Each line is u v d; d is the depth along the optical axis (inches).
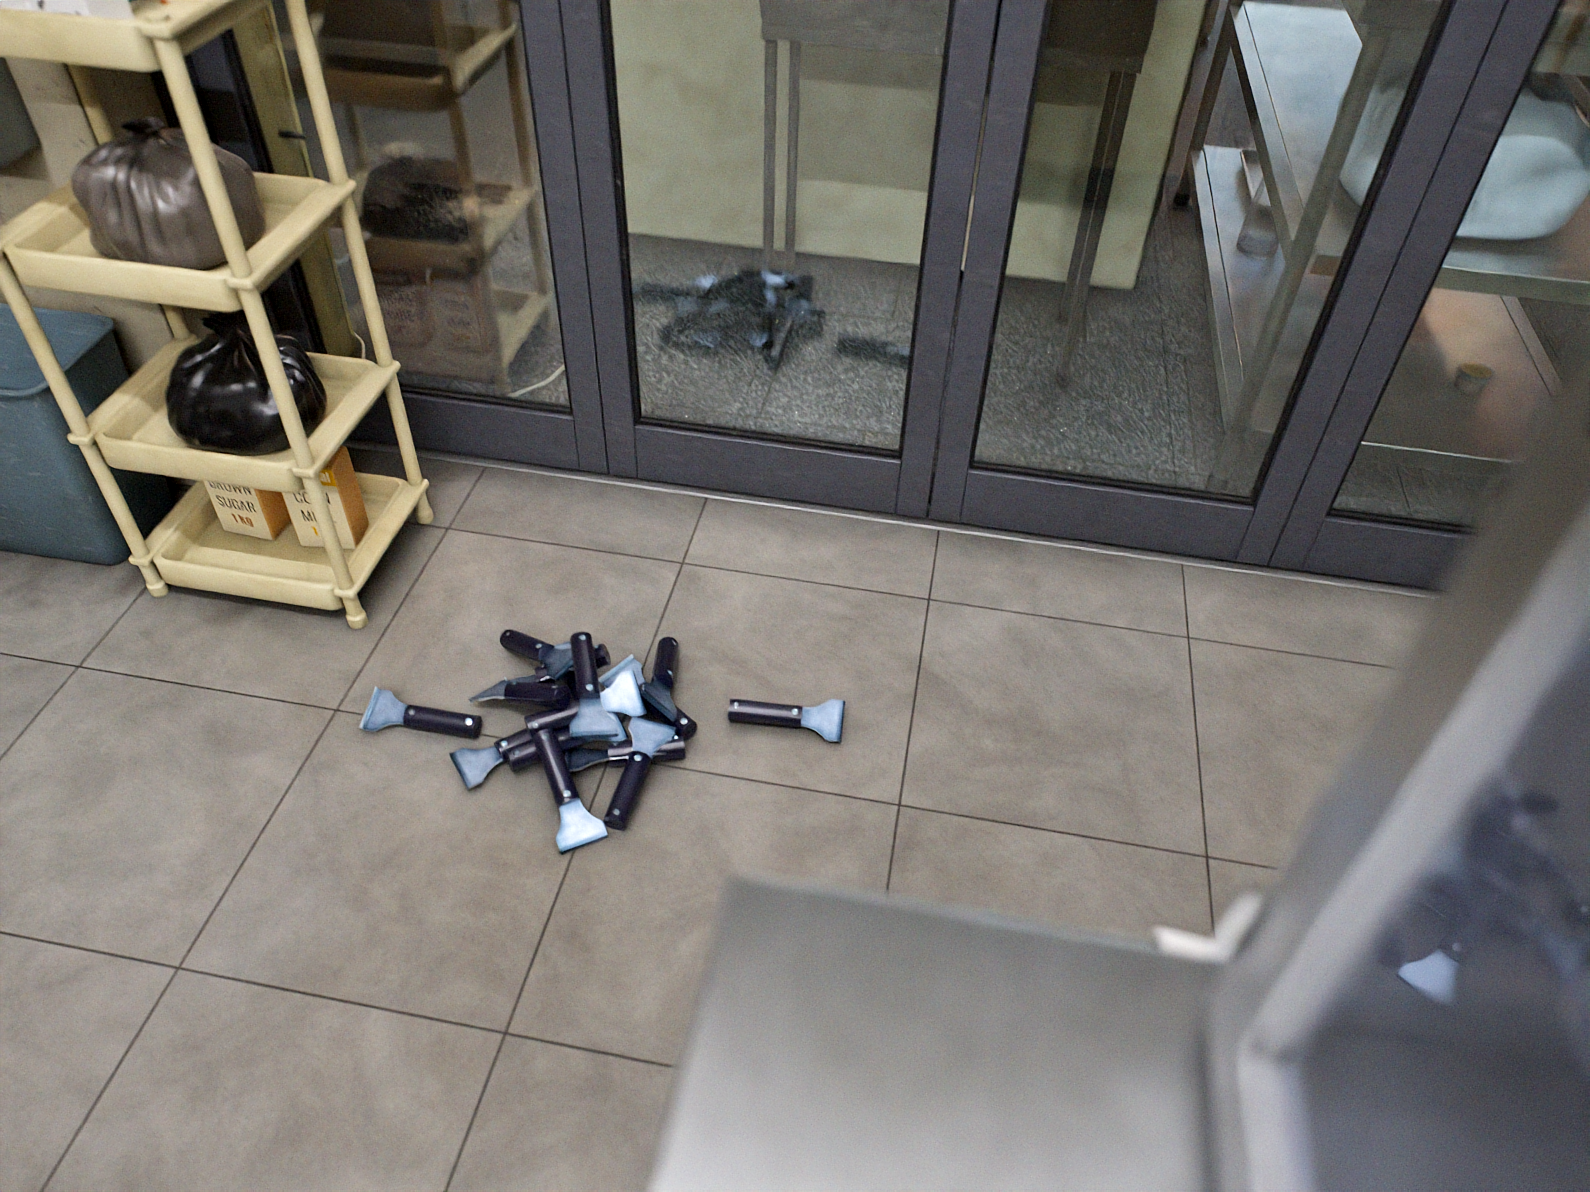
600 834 58.72
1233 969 15.61
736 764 62.50
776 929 18.07
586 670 61.83
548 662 64.55
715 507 77.92
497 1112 49.02
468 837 58.78
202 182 50.06
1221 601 72.55
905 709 65.58
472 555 73.92
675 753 61.88
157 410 66.71
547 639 68.80
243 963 53.58
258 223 58.21
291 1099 49.20
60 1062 50.09
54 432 65.03
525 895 56.48
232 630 68.70
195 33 48.77
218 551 71.59
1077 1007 17.27
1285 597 72.96
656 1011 52.40
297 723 63.79
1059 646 69.41
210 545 71.96
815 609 71.16
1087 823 60.31
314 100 57.02
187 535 71.07
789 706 63.90
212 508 73.12
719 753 63.01
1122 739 64.39
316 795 60.39
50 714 63.82
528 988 53.04
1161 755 63.65
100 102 59.89
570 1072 50.32
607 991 53.03
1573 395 9.19
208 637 68.25
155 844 58.04
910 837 59.42
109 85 61.71
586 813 59.13
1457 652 10.51
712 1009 17.11
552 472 79.94
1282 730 65.14
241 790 60.50
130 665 66.53
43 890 56.03
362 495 75.67
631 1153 47.96
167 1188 46.56
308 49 55.41
